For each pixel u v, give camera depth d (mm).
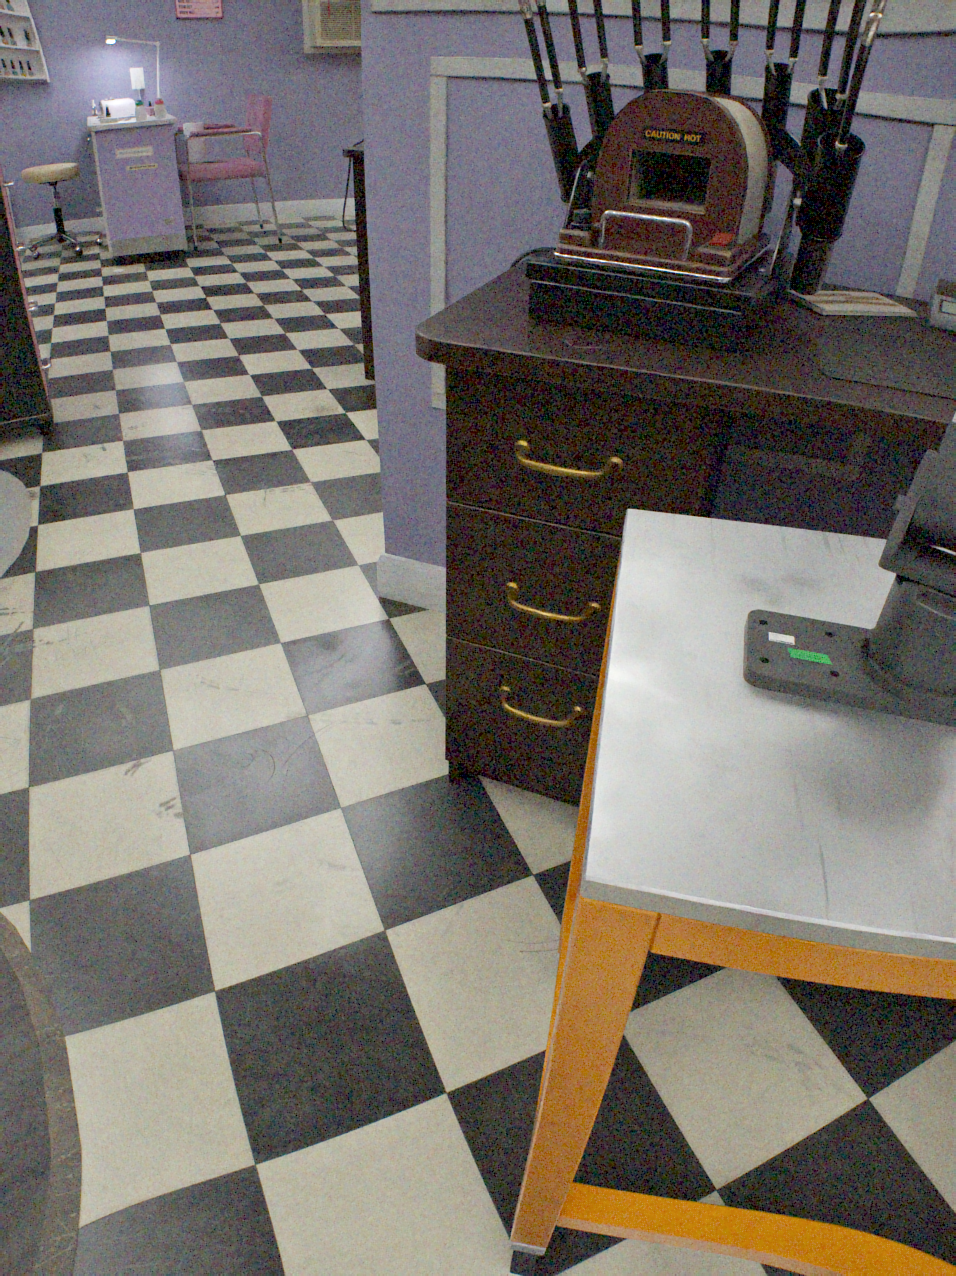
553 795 1281
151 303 3647
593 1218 635
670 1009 1008
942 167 962
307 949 1062
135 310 3549
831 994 1025
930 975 344
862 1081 924
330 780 1306
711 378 746
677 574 557
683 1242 629
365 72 1172
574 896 895
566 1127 509
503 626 1048
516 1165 850
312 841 1206
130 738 1372
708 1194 821
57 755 1332
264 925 1089
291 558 1869
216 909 1106
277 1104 896
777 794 392
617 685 456
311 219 5517
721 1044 970
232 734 1387
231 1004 995
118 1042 942
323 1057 945
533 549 961
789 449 1259
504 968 1048
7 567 1795
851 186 803
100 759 1329
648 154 878
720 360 791
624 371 766
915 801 390
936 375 775
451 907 1120
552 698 1088
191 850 1186
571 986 403
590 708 1072
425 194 1249
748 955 360
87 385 2759
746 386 732
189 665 1537
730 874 353
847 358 805
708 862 358
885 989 356
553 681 1070
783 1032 982
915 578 419
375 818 1244
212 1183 815
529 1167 569
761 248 908
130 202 4118
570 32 1043
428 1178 836
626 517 626
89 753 1339
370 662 1560
